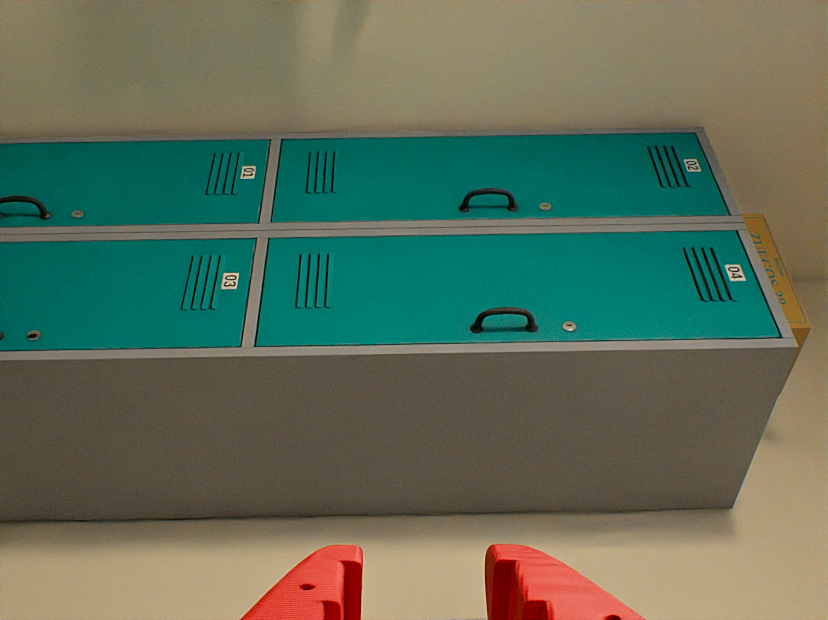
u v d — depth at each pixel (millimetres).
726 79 1904
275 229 1719
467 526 1804
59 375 1519
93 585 1722
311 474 1714
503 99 1929
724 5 1794
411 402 1579
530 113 1953
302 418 1603
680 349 1499
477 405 1587
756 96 1933
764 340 1509
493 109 1945
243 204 1772
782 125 1982
